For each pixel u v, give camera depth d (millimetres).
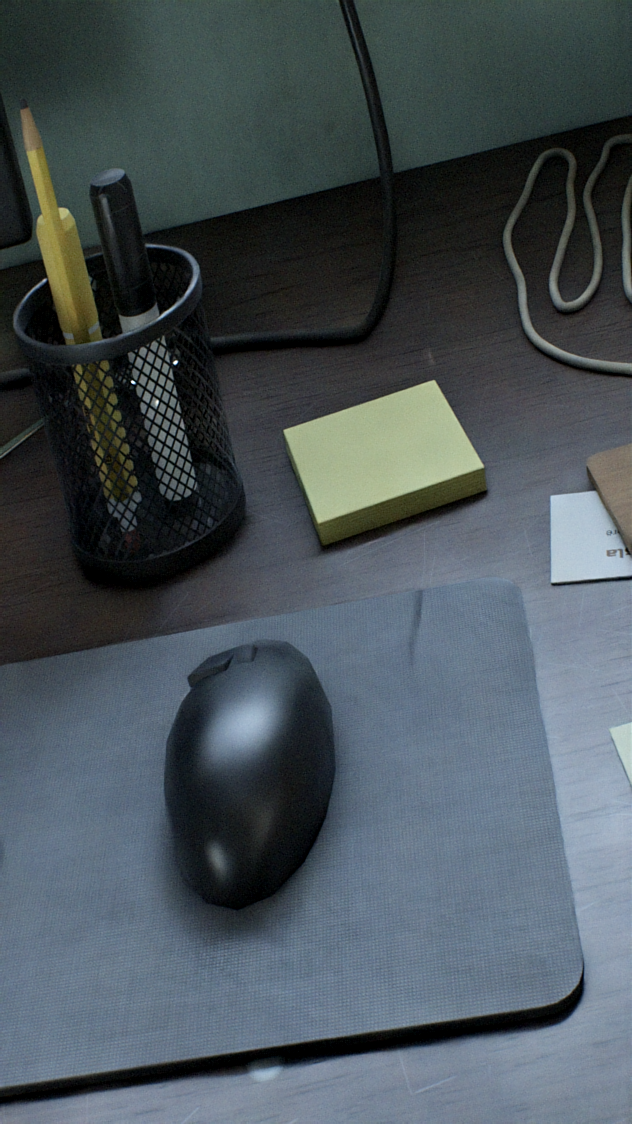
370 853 500
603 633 566
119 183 607
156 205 933
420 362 746
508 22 895
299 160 926
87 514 698
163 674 595
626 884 474
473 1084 431
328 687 568
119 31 883
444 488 646
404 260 835
